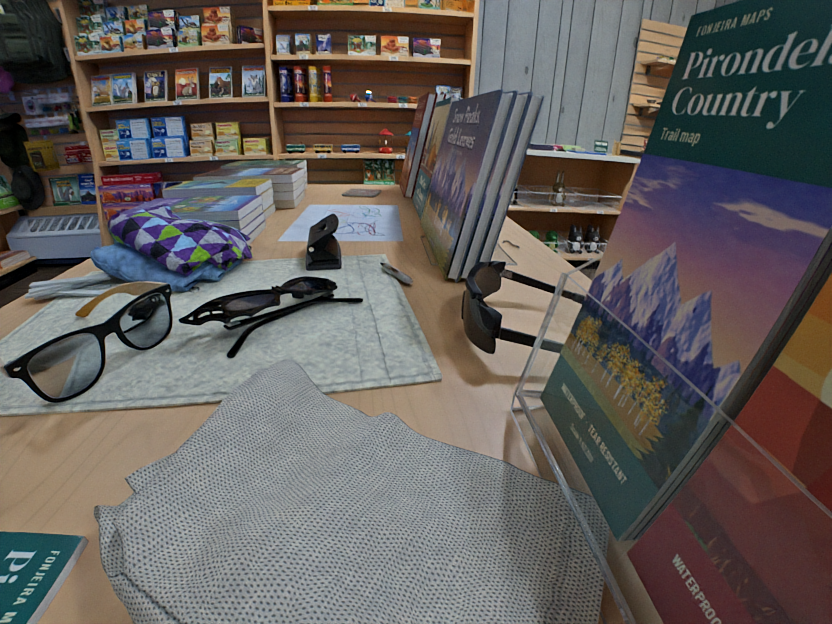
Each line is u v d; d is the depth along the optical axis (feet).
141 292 1.091
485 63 8.151
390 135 7.883
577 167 9.362
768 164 0.374
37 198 8.079
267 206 2.490
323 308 1.284
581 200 9.771
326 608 0.408
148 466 0.569
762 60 0.386
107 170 7.133
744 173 0.405
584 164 9.340
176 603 0.393
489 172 1.331
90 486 0.609
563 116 8.817
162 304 1.046
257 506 0.553
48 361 0.741
